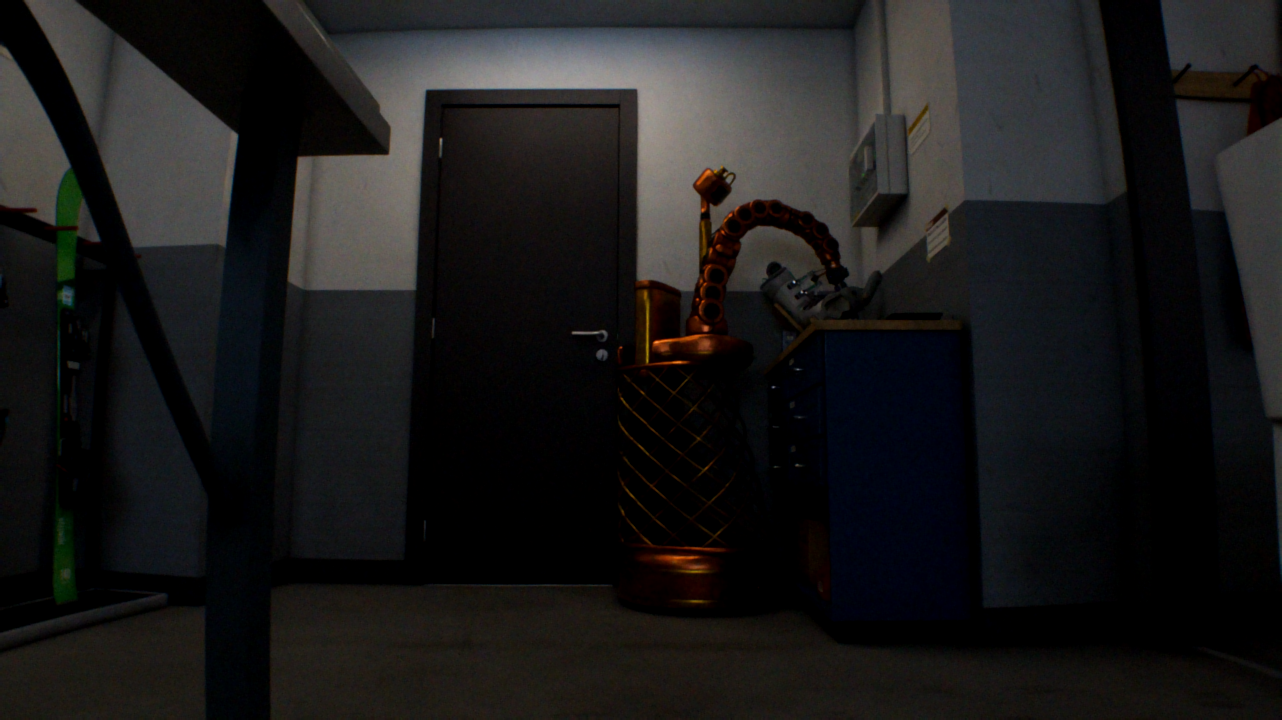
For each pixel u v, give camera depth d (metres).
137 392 2.561
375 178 3.385
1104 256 2.183
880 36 2.954
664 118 3.418
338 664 1.814
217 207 2.644
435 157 3.382
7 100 2.304
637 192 3.375
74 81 2.547
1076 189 2.210
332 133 0.921
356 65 3.455
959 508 2.123
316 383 3.269
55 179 2.471
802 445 2.427
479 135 3.411
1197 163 2.222
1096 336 2.153
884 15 2.966
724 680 1.717
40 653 1.742
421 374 3.260
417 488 3.199
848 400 2.162
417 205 3.369
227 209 2.680
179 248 2.626
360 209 3.367
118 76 2.715
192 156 2.670
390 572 3.168
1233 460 2.106
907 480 2.134
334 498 3.207
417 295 3.303
